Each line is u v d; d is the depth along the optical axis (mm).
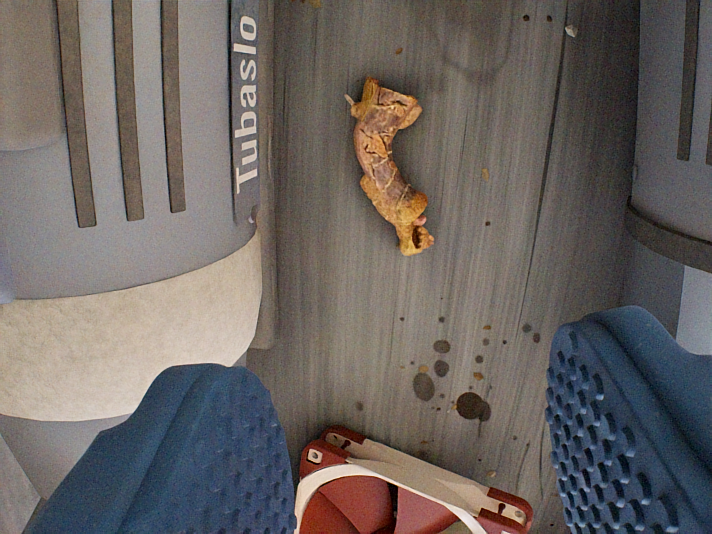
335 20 196
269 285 221
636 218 150
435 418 247
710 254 120
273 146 215
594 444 52
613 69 187
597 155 198
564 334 61
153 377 128
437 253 220
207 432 51
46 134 92
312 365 247
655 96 134
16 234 102
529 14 185
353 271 228
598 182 201
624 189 200
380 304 231
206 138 128
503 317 225
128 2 100
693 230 125
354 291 231
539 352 229
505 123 199
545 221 209
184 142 122
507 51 191
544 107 195
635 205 156
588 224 207
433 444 253
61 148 101
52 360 112
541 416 239
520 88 194
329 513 248
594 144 197
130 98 106
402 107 187
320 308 236
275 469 68
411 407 247
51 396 116
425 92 200
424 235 204
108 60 102
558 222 209
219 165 135
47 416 119
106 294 114
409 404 247
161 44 109
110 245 113
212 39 124
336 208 220
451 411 245
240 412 61
